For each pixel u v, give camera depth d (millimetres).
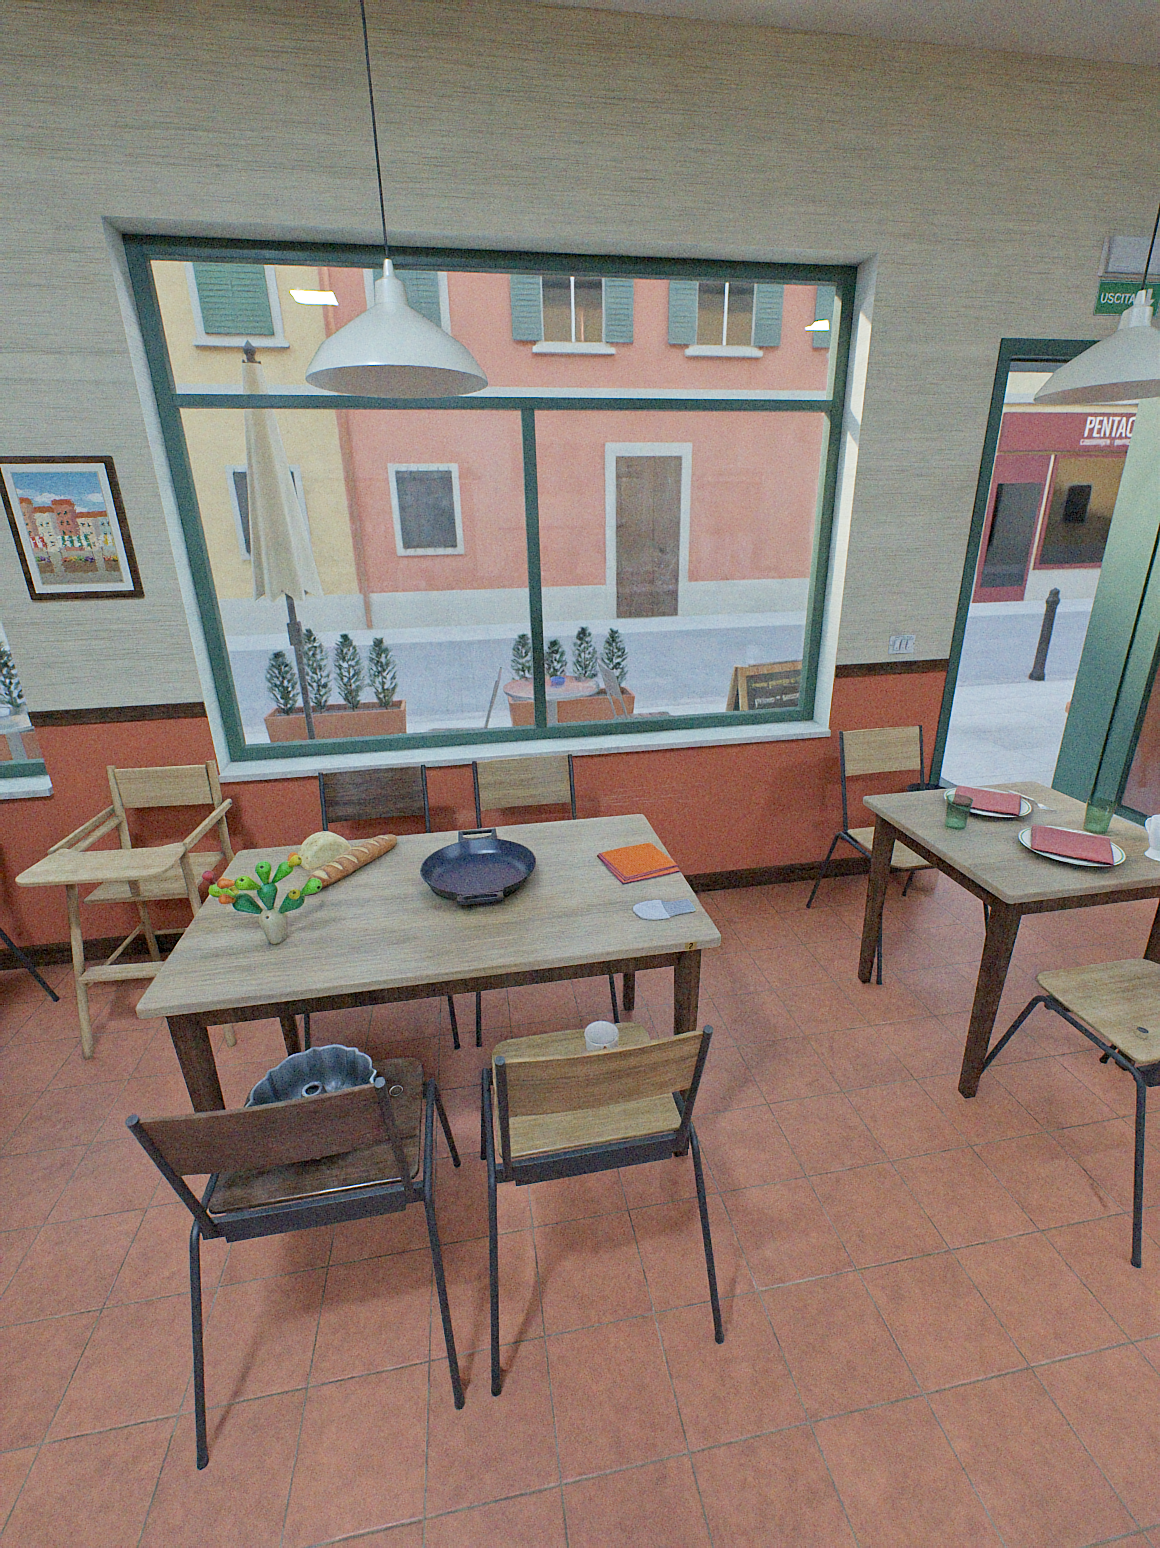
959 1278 1603
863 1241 1688
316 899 1831
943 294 2582
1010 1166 1874
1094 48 2355
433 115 2139
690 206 2342
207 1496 1267
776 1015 2459
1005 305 2636
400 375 1593
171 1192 1848
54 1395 1419
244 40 2005
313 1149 1161
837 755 3168
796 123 2317
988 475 2841
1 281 2087
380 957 1580
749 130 2300
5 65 1934
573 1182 1853
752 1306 1554
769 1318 1530
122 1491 1275
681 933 1649
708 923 1688
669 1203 1791
